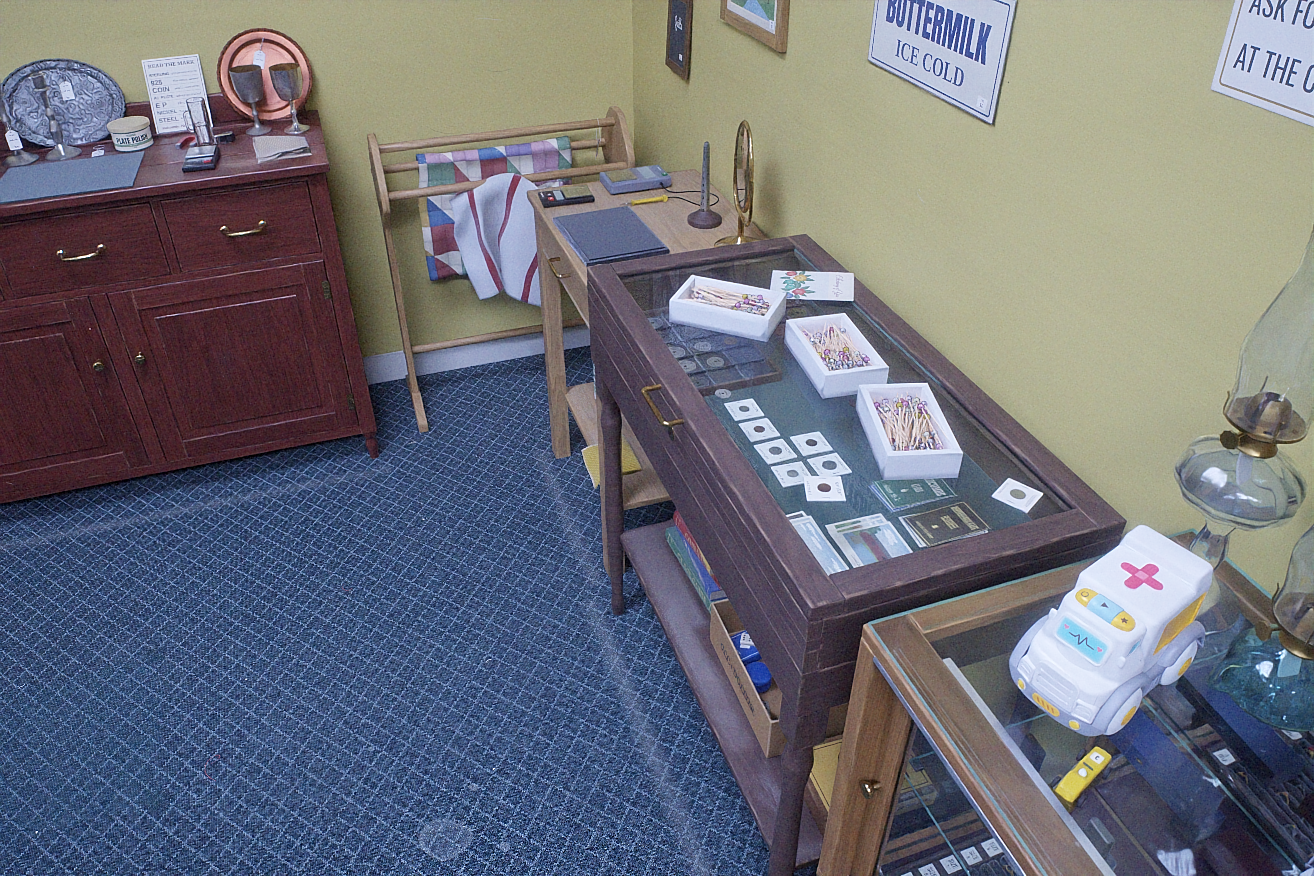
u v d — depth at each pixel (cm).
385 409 305.8
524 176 265.4
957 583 120.0
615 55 284.9
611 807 192.8
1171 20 106.5
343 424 274.1
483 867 182.2
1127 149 116.7
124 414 250.4
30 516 263.5
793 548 121.1
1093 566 92.9
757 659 189.2
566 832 188.3
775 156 209.8
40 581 243.0
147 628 230.5
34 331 231.4
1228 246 105.7
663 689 216.8
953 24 142.6
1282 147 96.9
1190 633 93.3
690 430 143.0
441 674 220.0
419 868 181.9
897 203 168.1
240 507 267.1
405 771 199.2
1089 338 129.8
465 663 222.7
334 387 266.8
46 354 235.0
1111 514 126.2
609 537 220.2
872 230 177.8
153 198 223.6
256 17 247.5
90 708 211.0
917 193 161.6
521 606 237.3
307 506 267.5
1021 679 94.3
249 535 257.8
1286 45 93.9
